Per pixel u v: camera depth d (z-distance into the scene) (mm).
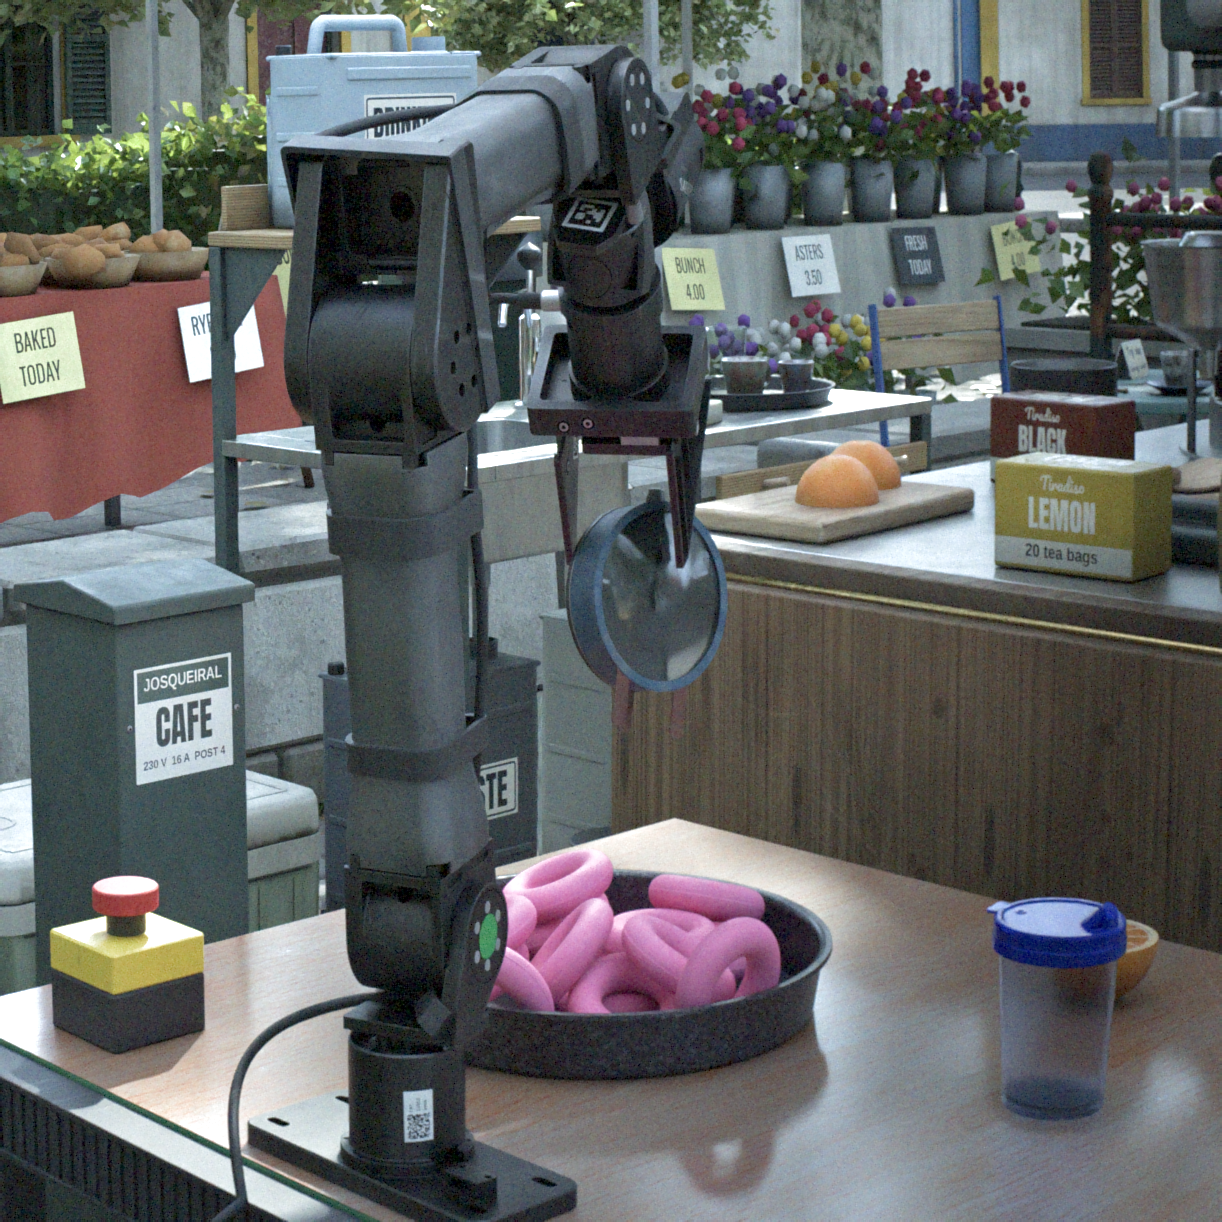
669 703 2249
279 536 5322
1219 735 1808
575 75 1445
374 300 1308
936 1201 1288
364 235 1352
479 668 1360
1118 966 1524
